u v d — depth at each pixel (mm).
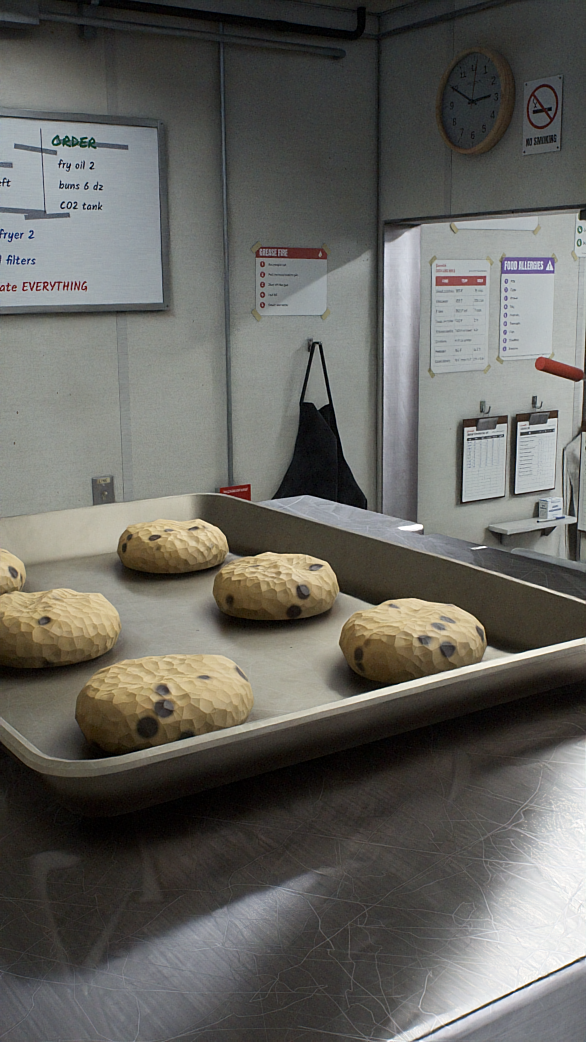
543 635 454
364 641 419
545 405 4454
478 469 4277
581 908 271
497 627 474
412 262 3919
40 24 3111
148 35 3290
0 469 3250
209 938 260
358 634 425
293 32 3557
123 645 469
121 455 3458
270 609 490
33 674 435
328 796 331
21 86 3109
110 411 3414
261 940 259
